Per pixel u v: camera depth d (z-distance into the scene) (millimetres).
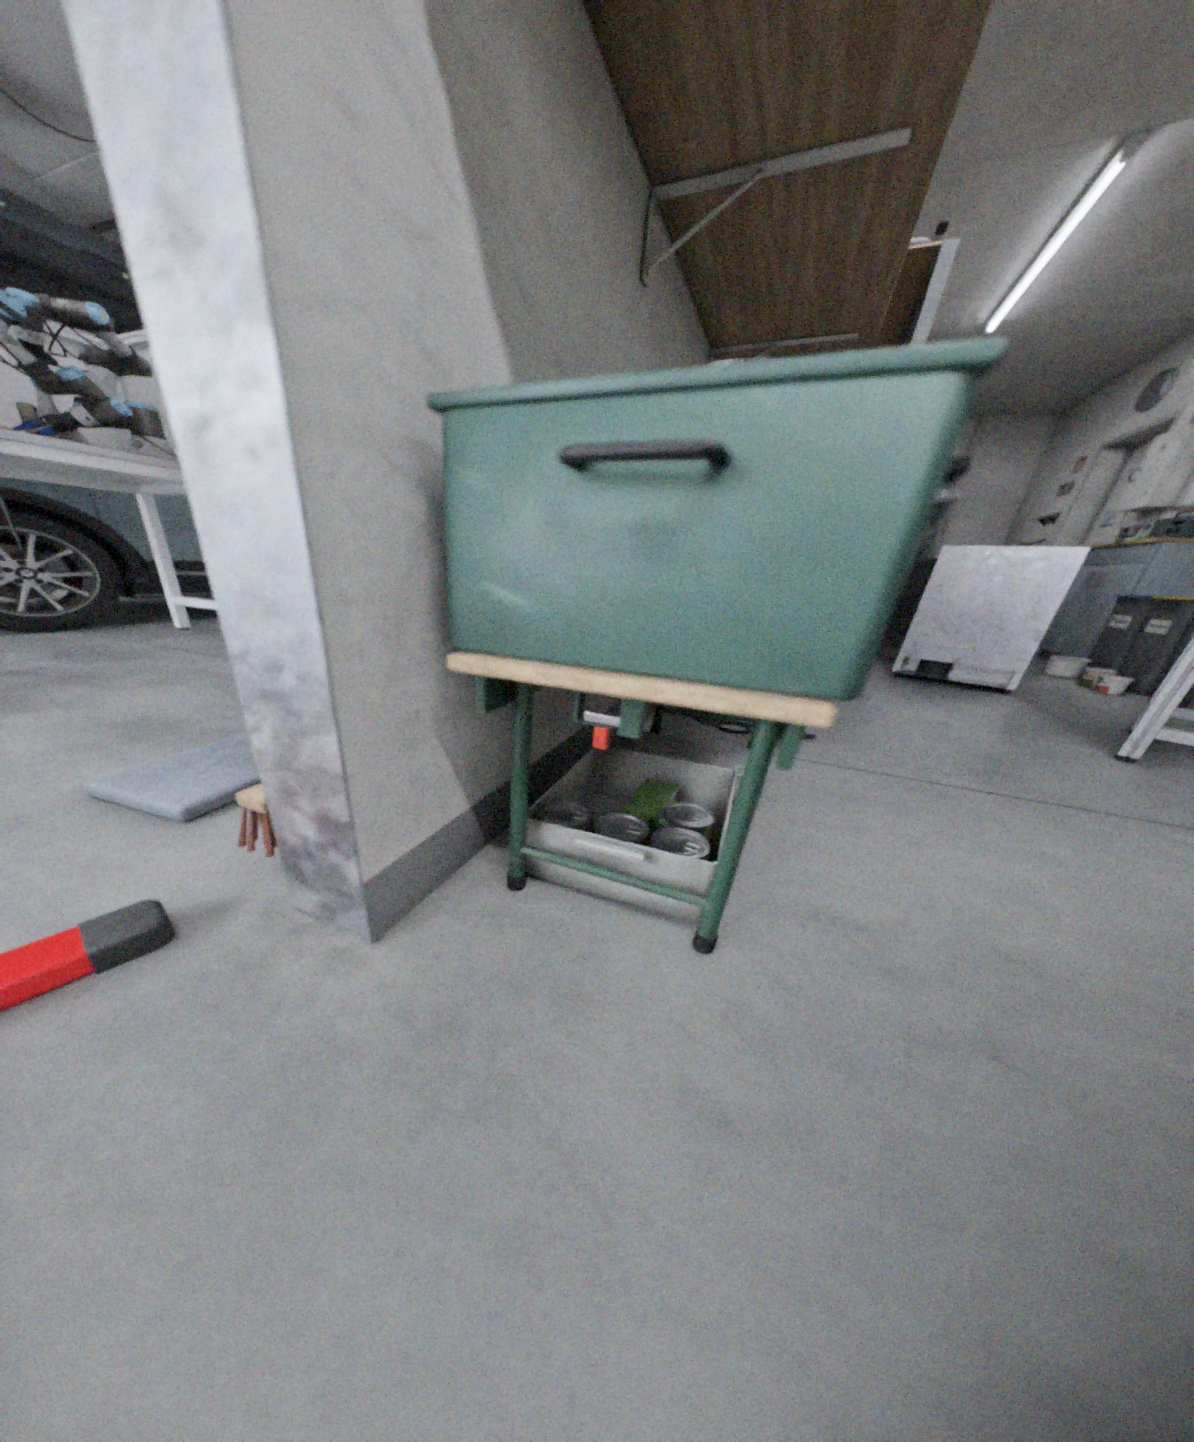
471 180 397
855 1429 249
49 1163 337
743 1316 285
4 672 1537
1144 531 2968
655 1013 476
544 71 440
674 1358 268
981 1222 333
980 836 849
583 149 520
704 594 345
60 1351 259
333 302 320
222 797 800
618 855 577
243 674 435
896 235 742
